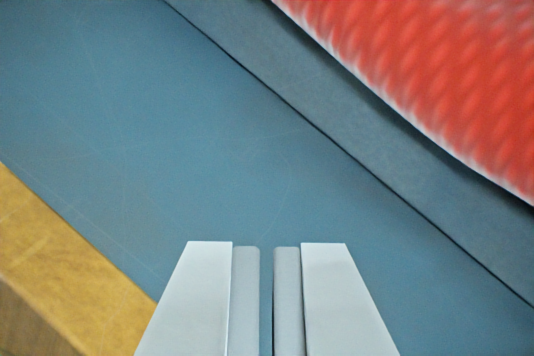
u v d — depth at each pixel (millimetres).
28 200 369
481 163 360
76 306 354
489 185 416
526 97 351
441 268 439
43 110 436
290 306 94
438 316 427
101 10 467
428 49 358
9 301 358
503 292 439
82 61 452
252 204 435
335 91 437
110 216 418
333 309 91
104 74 451
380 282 429
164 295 93
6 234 361
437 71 358
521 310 437
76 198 419
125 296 359
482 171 362
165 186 430
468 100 356
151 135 441
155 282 409
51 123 434
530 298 429
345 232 437
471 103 355
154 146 439
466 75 355
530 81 352
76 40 456
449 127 360
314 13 372
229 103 457
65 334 349
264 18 441
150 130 442
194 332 87
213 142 446
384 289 428
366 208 445
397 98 366
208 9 456
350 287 95
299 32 434
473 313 431
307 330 88
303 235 433
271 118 458
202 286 94
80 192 421
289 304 94
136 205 423
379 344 85
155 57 461
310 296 93
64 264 360
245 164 443
